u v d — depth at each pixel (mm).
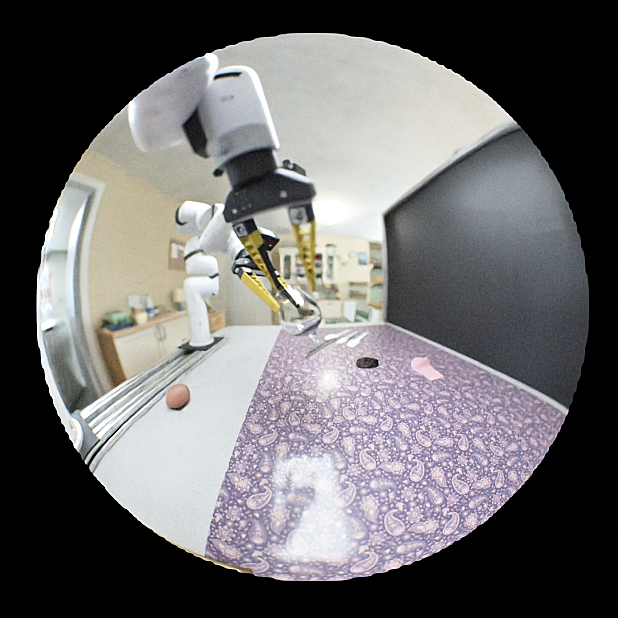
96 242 341
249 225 185
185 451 142
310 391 383
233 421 252
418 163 806
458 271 487
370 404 313
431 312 682
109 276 536
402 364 488
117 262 602
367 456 175
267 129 84
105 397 115
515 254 206
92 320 376
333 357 596
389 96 260
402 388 354
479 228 334
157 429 157
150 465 74
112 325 451
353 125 572
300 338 839
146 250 924
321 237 3287
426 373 395
